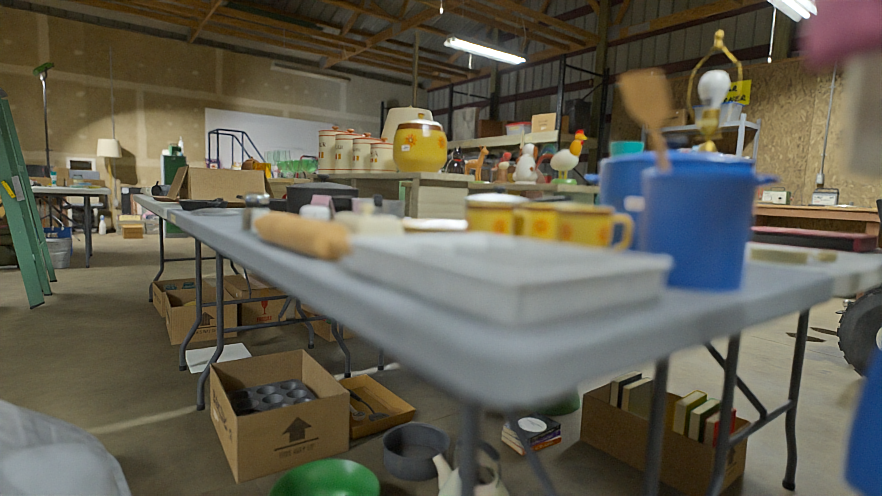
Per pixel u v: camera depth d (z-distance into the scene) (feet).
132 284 12.282
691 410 4.559
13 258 14.040
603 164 2.678
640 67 21.932
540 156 4.601
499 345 1.081
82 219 22.866
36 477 2.778
